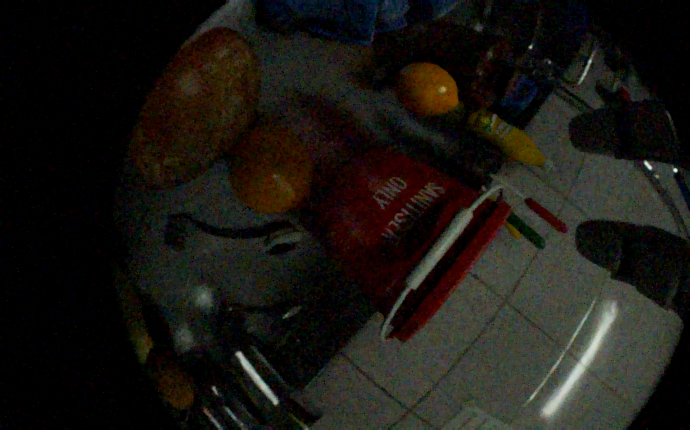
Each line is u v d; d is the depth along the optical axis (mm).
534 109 569
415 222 234
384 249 240
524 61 522
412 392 421
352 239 259
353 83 200
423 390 420
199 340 212
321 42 139
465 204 243
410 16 139
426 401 412
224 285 218
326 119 207
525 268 469
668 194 414
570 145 543
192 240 147
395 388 426
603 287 430
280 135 127
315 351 447
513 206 510
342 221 264
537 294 450
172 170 70
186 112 57
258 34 93
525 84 522
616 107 60
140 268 100
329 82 178
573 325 419
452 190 256
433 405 408
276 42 110
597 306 420
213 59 55
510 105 512
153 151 55
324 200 278
